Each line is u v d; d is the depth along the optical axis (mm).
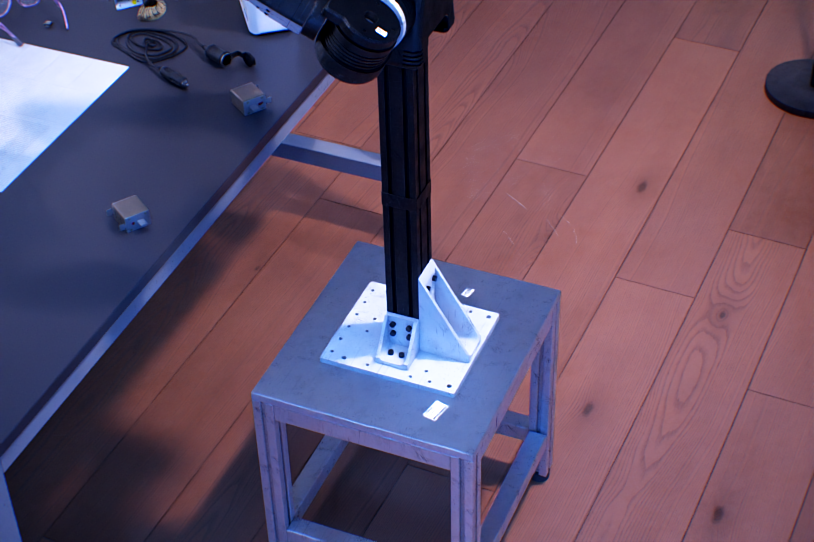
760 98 4256
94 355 2474
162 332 3596
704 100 4254
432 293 2776
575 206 3912
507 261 3757
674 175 4000
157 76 2988
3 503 2325
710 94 4275
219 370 3496
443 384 2744
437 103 4272
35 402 2325
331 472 3255
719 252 3763
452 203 3934
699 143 4103
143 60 3022
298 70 2990
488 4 4663
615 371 3461
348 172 3732
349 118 4228
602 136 4137
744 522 3121
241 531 3139
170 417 3387
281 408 2751
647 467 3242
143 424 3373
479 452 2663
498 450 3290
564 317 3600
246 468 3269
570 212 3894
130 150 2806
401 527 3137
